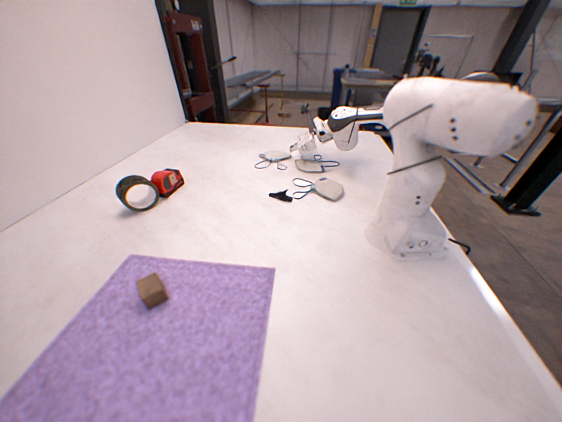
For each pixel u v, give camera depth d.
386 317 0.434
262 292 0.469
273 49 6.119
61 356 0.365
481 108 0.327
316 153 1.099
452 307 0.453
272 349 0.384
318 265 0.535
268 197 0.771
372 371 0.361
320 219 0.678
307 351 0.383
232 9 4.542
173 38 2.013
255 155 1.065
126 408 0.315
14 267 0.512
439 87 0.377
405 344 0.395
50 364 0.356
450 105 0.358
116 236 0.602
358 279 0.504
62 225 0.634
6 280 0.484
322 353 0.381
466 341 0.400
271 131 1.371
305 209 0.718
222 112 3.272
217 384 0.340
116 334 0.395
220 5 4.019
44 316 0.422
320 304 0.454
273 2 5.357
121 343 0.383
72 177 0.787
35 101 0.660
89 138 0.837
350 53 5.926
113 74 0.913
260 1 5.379
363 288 0.486
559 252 1.742
